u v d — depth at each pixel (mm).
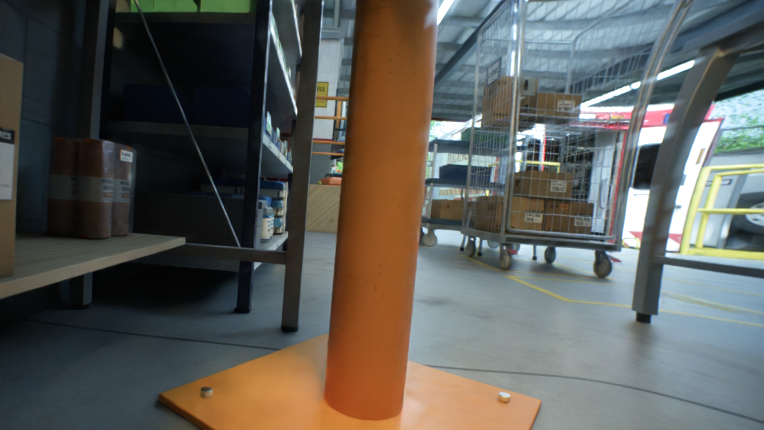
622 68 7277
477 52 2906
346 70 9504
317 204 4325
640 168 5748
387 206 551
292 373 709
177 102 1083
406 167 550
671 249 5632
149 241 847
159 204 1210
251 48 1234
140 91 1191
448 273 2075
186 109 1180
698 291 2112
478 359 870
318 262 2118
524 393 706
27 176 894
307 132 936
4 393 580
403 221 556
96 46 978
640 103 2203
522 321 1210
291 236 954
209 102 1174
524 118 2492
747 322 1526
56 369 676
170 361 752
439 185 3669
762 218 7152
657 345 1078
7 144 420
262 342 884
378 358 565
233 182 1969
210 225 1199
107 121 1109
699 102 1254
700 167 5547
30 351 737
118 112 1269
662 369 907
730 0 5977
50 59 929
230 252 976
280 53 1322
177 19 1076
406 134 546
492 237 2431
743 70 8767
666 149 1278
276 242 1671
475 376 777
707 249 5563
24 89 856
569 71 2846
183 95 1812
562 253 3822
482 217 2730
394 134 545
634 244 5719
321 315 1128
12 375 637
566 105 2337
